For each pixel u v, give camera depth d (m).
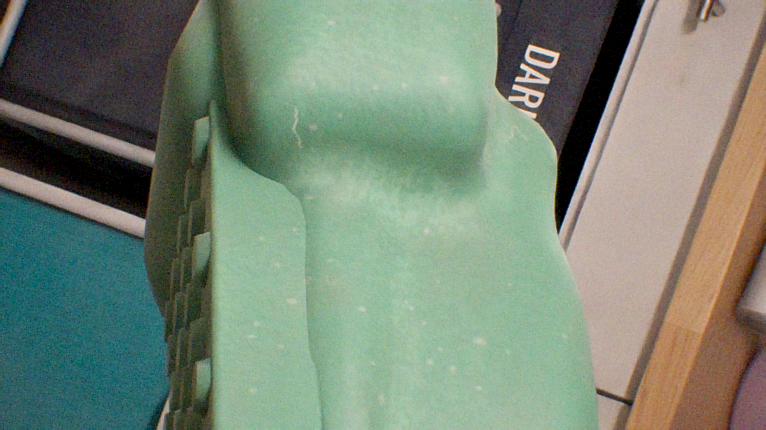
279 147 0.122
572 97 2.079
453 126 0.122
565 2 2.103
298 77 0.120
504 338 0.120
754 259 1.978
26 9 2.350
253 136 0.122
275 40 0.121
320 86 0.120
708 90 1.998
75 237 1.943
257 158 0.123
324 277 0.119
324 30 0.121
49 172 2.643
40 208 1.959
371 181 0.123
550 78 2.090
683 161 1.993
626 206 2.004
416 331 0.119
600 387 1.977
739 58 1.993
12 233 1.966
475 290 0.122
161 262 0.139
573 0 2.100
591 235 2.010
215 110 0.126
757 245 1.974
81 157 2.524
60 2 2.332
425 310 0.121
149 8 2.284
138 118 2.256
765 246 1.980
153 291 0.143
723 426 2.051
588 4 2.094
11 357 1.943
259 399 0.114
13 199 1.971
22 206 1.965
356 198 0.123
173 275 0.135
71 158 2.677
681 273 1.927
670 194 1.991
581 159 2.587
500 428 0.117
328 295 0.118
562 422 0.118
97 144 2.260
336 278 0.119
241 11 0.124
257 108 0.121
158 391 1.882
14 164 2.576
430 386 0.118
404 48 0.122
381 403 0.116
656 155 2.003
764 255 1.972
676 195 1.988
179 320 0.131
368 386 0.115
